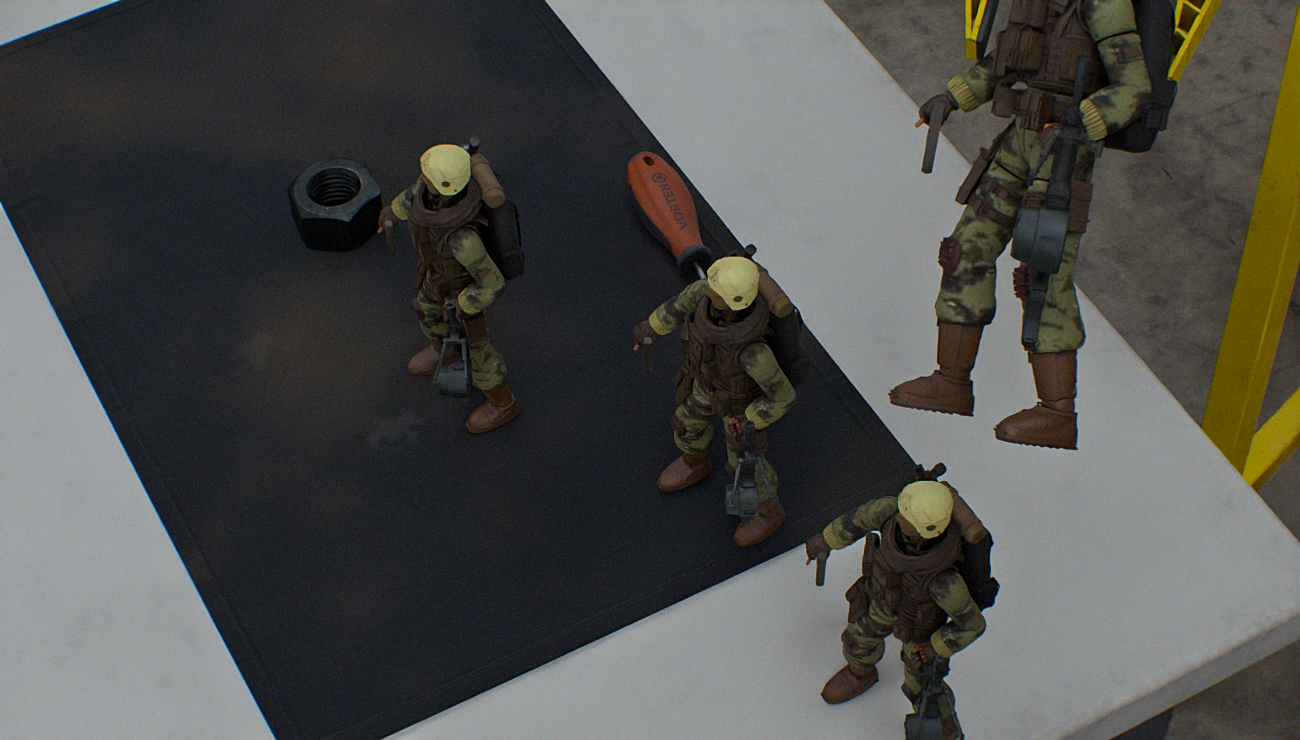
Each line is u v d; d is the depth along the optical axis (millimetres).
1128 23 639
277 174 1212
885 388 1119
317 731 998
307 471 1087
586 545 1058
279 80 1258
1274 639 1040
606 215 1189
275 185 1207
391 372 1125
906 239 1180
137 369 1129
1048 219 624
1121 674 1014
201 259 1174
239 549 1059
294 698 1008
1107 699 1006
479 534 1063
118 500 1082
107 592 1049
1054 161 634
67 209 1199
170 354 1134
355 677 1015
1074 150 630
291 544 1061
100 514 1077
